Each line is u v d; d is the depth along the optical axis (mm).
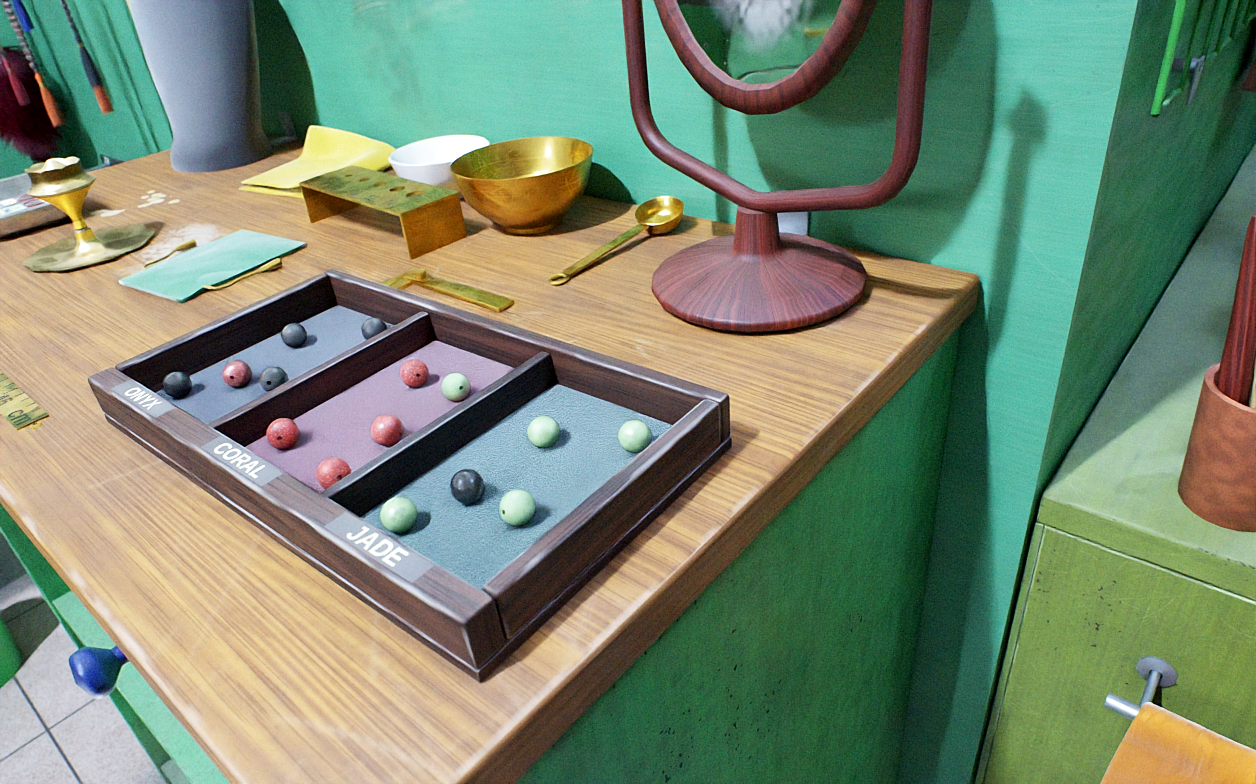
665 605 297
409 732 248
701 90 551
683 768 371
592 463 343
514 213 571
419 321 441
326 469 335
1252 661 492
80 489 374
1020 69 418
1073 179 425
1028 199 445
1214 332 684
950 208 476
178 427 359
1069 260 446
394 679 266
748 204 458
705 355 426
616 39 577
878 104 476
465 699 257
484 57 673
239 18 776
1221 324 694
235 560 323
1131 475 541
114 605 307
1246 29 702
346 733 250
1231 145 877
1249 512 478
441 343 449
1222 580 481
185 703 265
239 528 340
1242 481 470
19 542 930
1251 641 487
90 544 339
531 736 255
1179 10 387
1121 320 609
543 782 283
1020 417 508
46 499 370
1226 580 480
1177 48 480
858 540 467
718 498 329
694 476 336
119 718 1313
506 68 662
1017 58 416
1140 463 551
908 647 634
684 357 426
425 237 580
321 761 242
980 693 636
